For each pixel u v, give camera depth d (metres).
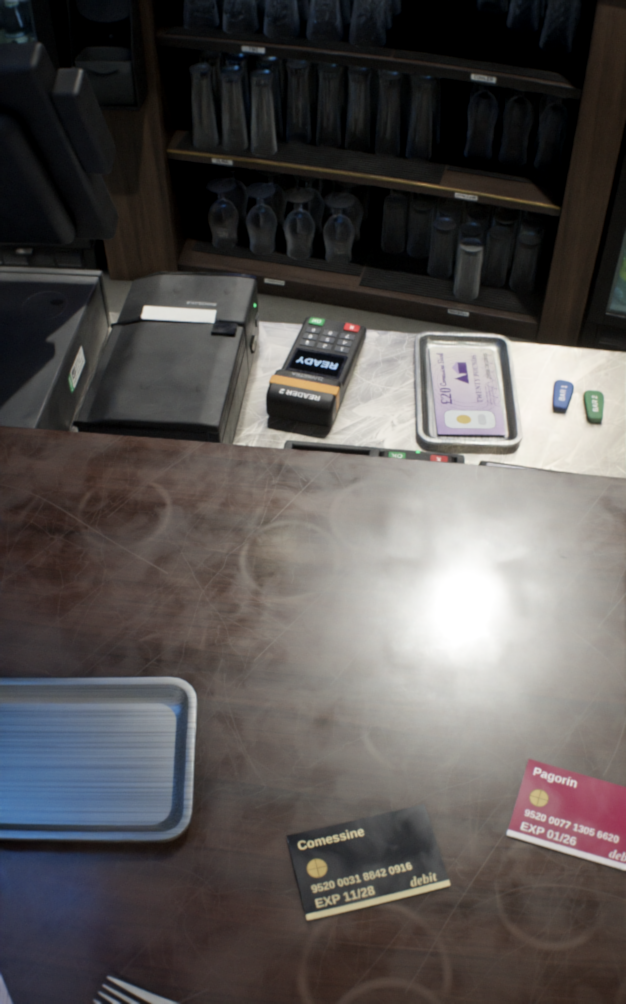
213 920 0.560
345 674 0.669
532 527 0.751
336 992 0.534
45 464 0.788
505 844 0.592
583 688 0.662
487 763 0.627
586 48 2.161
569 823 0.598
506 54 2.113
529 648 0.683
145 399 0.998
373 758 0.629
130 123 2.322
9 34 2.228
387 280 2.600
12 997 0.526
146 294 1.112
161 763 0.624
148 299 1.103
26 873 0.575
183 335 1.060
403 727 0.644
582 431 1.094
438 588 0.715
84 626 0.691
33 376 1.017
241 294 1.104
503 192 2.288
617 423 1.103
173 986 0.534
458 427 1.088
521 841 0.593
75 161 0.918
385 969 0.542
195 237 2.727
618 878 0.576
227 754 0.630
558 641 0.686
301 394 1.070
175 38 2.162
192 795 0.600
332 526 0.750
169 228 2.550
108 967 0.540
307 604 0.705
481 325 2.554
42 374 1.019
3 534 0.742
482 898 0.570
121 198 2.491
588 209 2.207
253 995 0.532
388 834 0.595
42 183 0.919
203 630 0.690
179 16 2.244
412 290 2.574
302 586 0.715
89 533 0.744
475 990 0.534
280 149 2.394
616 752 0.631
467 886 0.575
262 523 0.752
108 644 0.682
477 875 0.579
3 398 0.996
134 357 1.039
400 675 0.669
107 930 0.554
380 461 0.793
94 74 2.138
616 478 0.783
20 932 0.551
